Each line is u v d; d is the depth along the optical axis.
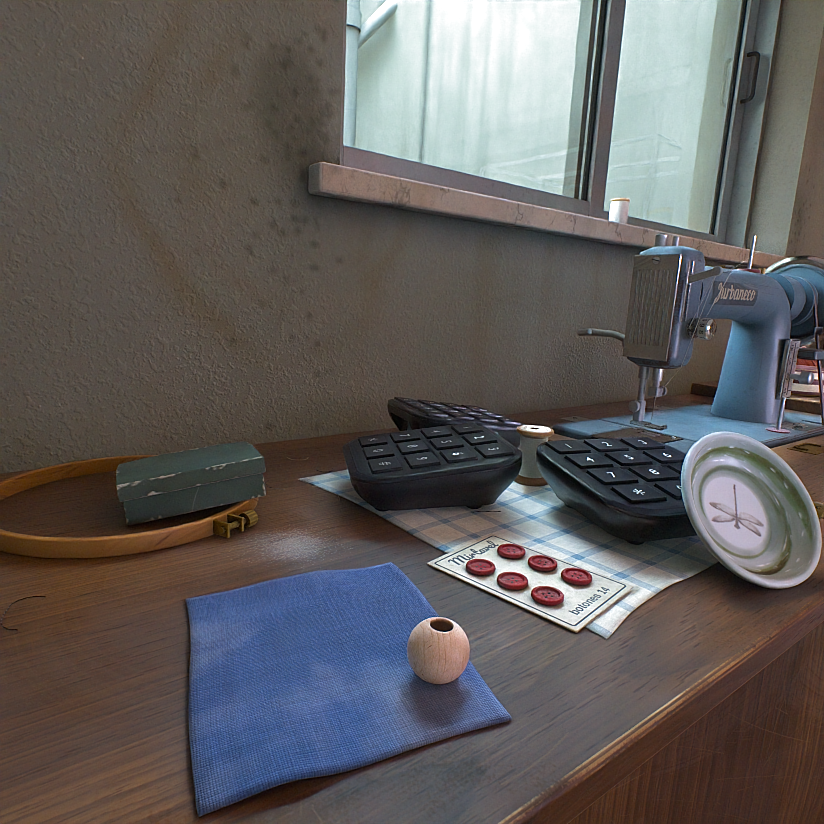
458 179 0.878
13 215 0.483
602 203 1.091
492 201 0.757
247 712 0.210
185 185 0.559
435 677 0.225
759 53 1.356
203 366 0.600
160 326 0.568
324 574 0.315
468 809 0.178
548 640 0.270
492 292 0.828
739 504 0.367
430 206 0.699
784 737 0.398
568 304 0.934
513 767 0.195
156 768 0.188
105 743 0.197
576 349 0.967
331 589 0.301
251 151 0.590
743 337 0.808
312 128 0.624
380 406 0.745
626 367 1.065
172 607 0.281
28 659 0.238
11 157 0.475
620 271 1.002
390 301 0.725
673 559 0.363
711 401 1.022
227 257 0.595
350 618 0.278
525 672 0.246
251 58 0.574
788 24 1.341
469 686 0.233
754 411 0.804
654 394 0.679
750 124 1.403
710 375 1.265
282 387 0.658
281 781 0.180
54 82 0.483
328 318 0.677
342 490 0.458
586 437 0.681
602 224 0.902
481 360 0.839
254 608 0.280
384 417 0.752
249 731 0.201
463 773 0.192
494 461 0.406
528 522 0.413
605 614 0.294
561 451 0.434
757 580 0.327
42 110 0.482
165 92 0.534
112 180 0.521
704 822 0.394
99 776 0.183
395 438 0.478
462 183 0.884
